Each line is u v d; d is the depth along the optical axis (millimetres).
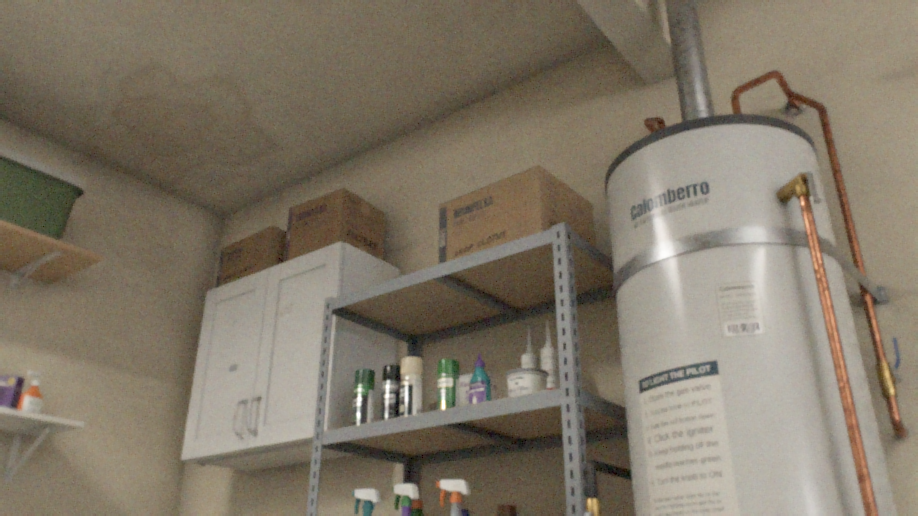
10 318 2953
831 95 2125
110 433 3157
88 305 3220
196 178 3559
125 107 3051
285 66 2818
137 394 3297
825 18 2215
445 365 2179
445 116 3106
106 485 3090
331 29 2636
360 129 3191
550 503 2231
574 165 2606
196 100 3008
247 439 2678
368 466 2720
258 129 3192
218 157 3392
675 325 1568
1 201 2694
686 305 1565
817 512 1342
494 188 2239
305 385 2598
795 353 1465
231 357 2917
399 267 2972
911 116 1972
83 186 2932
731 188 1622
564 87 2757
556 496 2227
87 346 3172
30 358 2976
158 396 3374
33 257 2868
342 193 2894
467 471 2450
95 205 3362
